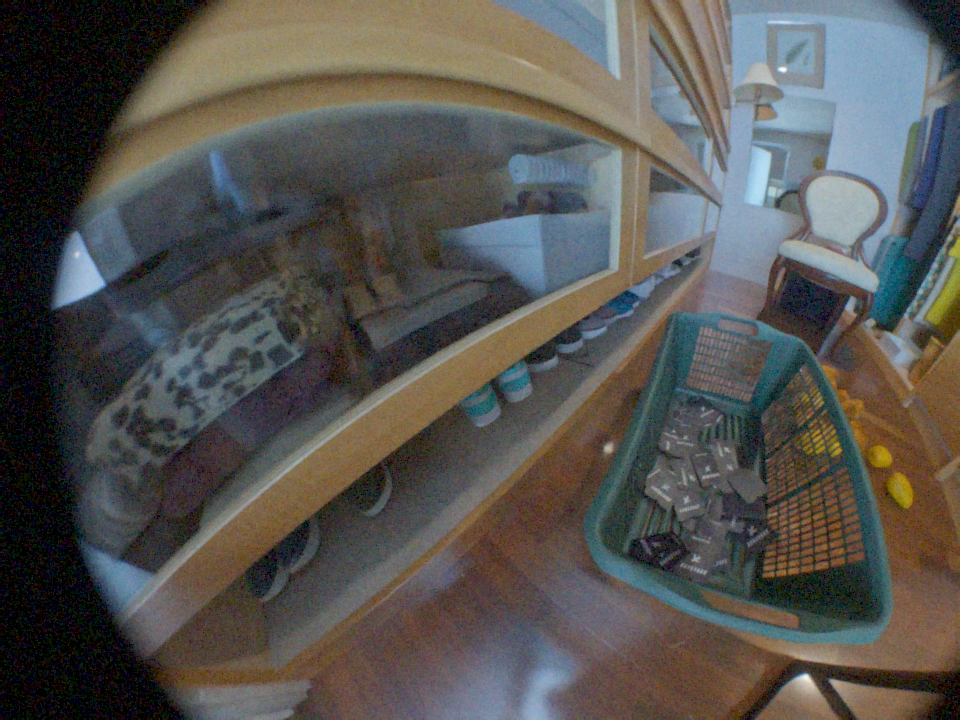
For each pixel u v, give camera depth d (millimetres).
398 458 413
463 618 245
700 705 104
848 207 486
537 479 447
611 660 190
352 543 262
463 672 173
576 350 675
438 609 252
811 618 67
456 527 310
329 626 143
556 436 447
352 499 289
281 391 108
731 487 367
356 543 264
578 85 141
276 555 181
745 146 955
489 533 370
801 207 699
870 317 750
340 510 307
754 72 470
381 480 334
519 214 266
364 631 179
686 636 198
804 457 258
